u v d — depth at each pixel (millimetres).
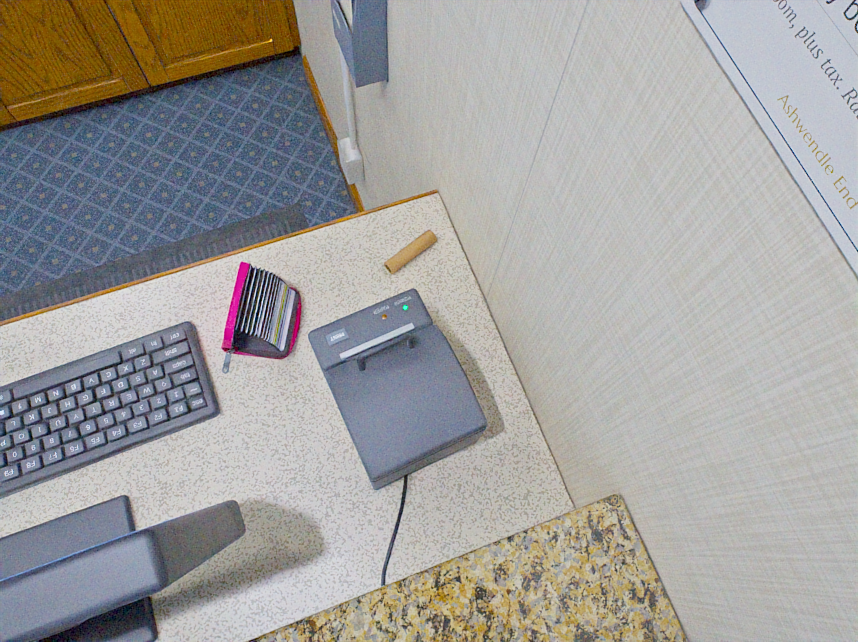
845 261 280
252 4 1816
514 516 779
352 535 765
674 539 544
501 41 554
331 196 1965
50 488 771
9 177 1947
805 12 254
